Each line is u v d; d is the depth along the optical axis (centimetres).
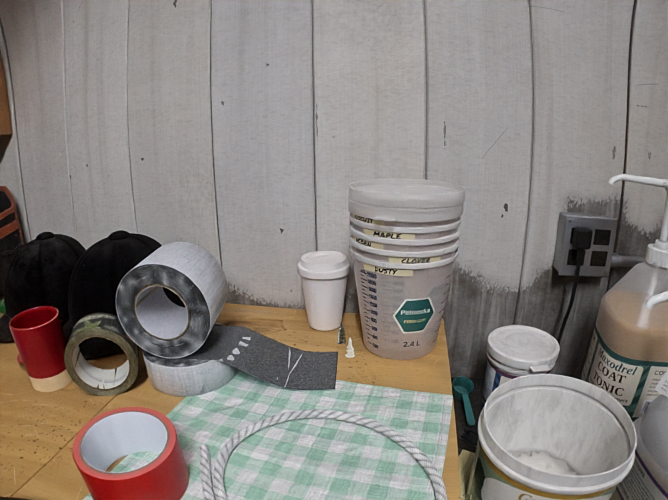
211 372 52.4
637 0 51.8
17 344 45.7
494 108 62.7
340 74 65.9
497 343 59.7
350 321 74.3
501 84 61.2
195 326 50.8
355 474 38.7
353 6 61.8
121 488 29.2
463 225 69.5
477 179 66.7
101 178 80.3
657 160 58.4
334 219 73.5
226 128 72.1
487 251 70.0
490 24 58.4
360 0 61.2
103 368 56.6
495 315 73.0
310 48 65.3
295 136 70.3
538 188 65.0
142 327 50.8
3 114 78.4
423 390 53.4
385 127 67.2
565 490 28.9
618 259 62.2
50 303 65.5
